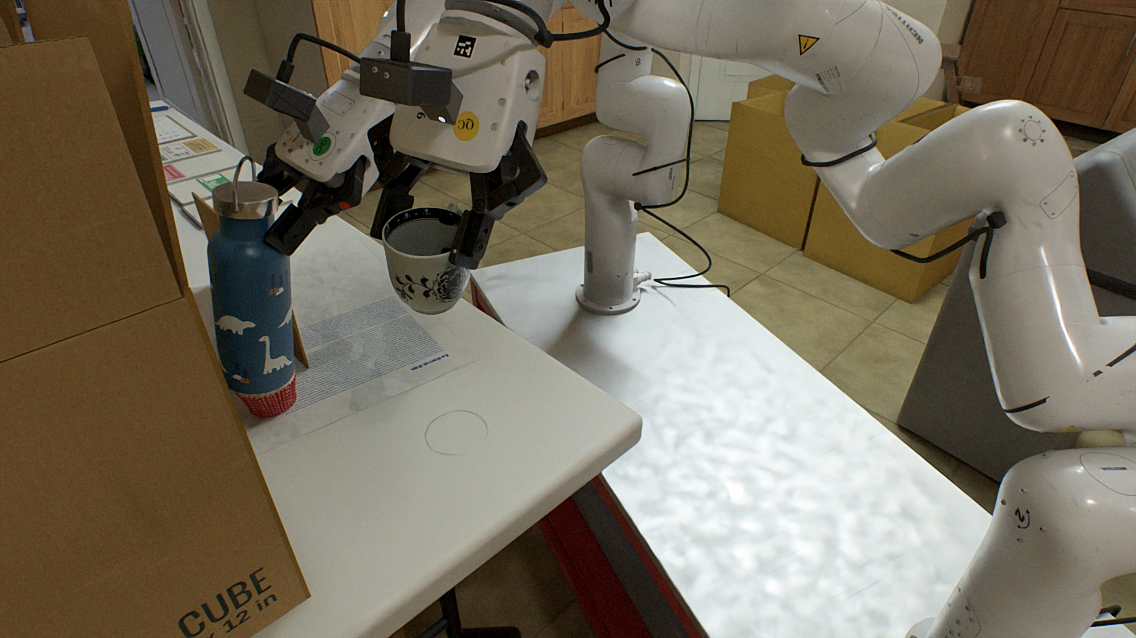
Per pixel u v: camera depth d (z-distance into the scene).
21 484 0.354
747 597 0.721
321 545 0.601
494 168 0.445
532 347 0.863
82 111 0.294
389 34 0.596
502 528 0.630
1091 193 1.247
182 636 0.476
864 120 0.572
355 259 1.053
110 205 0.323
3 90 0.269
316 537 0.608
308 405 0.760
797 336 2.151
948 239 2.289
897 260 2.305
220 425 0.429
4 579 0.367
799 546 0.777
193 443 0.420
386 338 0.873
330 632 0.531
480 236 0.458
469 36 0.448
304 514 0.630
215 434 0.429
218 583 0.480
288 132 0.606
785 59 0.518
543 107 3.552
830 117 0.585
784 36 0.502
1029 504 0.482
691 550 0.772
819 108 0.588
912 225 0.582
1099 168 1.223
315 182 0.573
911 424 1.751
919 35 0.522
